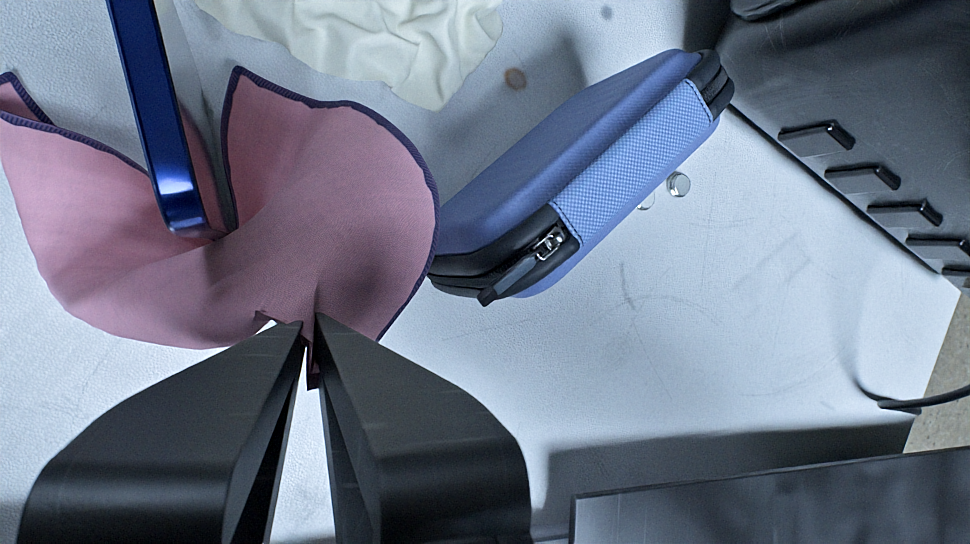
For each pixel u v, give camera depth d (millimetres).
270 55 276
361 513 104
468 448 75
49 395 251
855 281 431
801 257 410
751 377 398
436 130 308
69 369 253
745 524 354
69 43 247
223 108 257
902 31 239
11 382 246
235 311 138
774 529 363
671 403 374
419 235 181
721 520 347
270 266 147
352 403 86
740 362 394
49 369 250
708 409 386
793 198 404
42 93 244
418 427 80
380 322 184
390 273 169
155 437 70
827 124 311
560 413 344
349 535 100
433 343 313
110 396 259
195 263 170
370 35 277
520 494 73
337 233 154
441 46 289
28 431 249
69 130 230
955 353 1471
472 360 322
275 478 106
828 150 327
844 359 431
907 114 278
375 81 295
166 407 79
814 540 377
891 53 249
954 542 432
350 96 291
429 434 78
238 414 79
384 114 297
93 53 250
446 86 297
